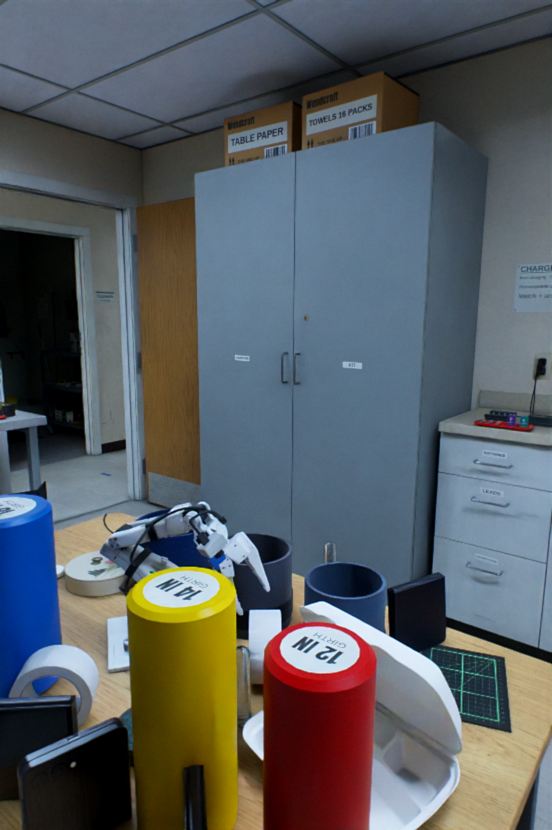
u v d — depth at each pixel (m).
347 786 0.450
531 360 2.407
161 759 0.555
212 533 0.832
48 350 5.998
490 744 0.740
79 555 1.320
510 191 2.364
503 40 2.237
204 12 2.044
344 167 2.169
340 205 2.202
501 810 0.641
